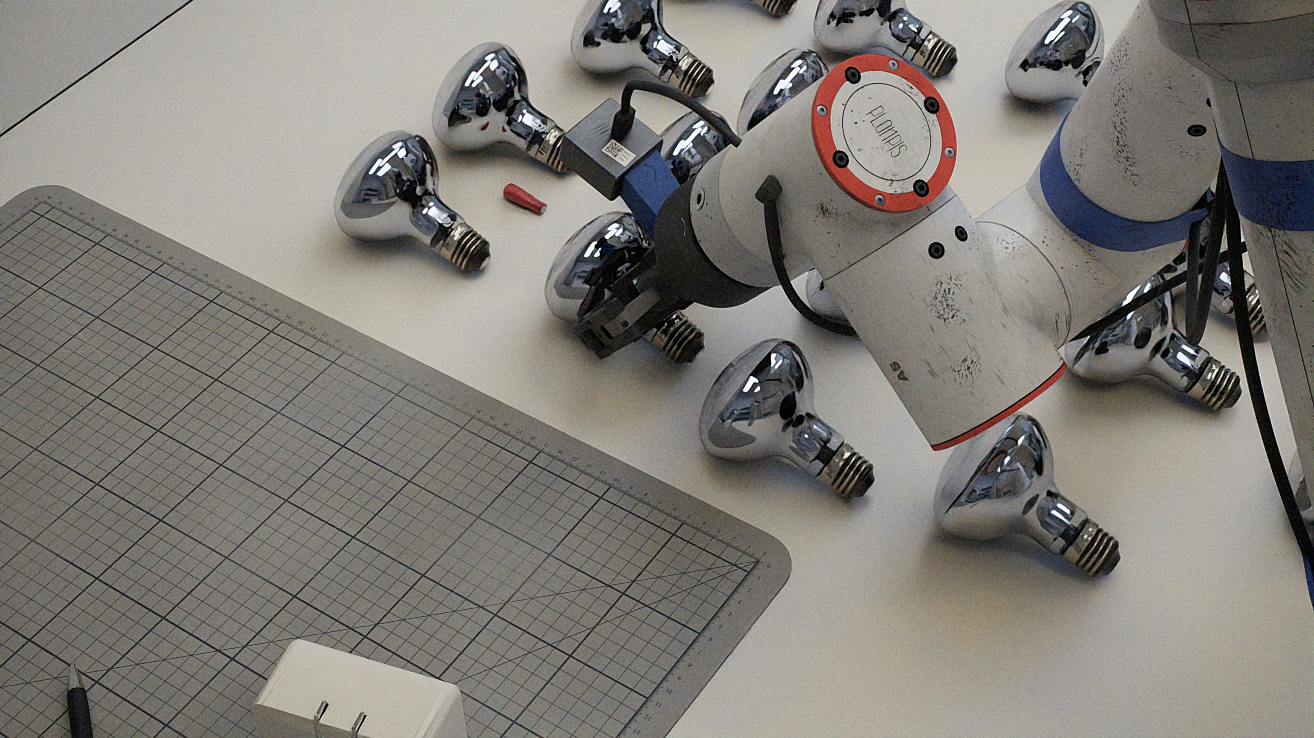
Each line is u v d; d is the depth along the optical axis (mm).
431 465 1153
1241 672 1047
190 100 1401
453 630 1069
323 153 1358
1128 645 1060
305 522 1124
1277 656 1054
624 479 1144
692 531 1116
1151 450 1157
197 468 1154
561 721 1028
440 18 1466
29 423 1181
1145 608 1077
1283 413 1177
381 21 1464
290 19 1467
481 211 1313
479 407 1185
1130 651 1057
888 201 940
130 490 1143
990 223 997
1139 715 1028
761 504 1132
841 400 1188
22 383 1204
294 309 1247
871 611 1078
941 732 1022
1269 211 683
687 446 1164
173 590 1091
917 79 964
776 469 1150
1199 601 1080
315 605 1083
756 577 1092
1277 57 635
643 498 1133
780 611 1078
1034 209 998
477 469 1150
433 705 946
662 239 1087
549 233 1297
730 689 1043
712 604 1079
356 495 1138
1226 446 1159
